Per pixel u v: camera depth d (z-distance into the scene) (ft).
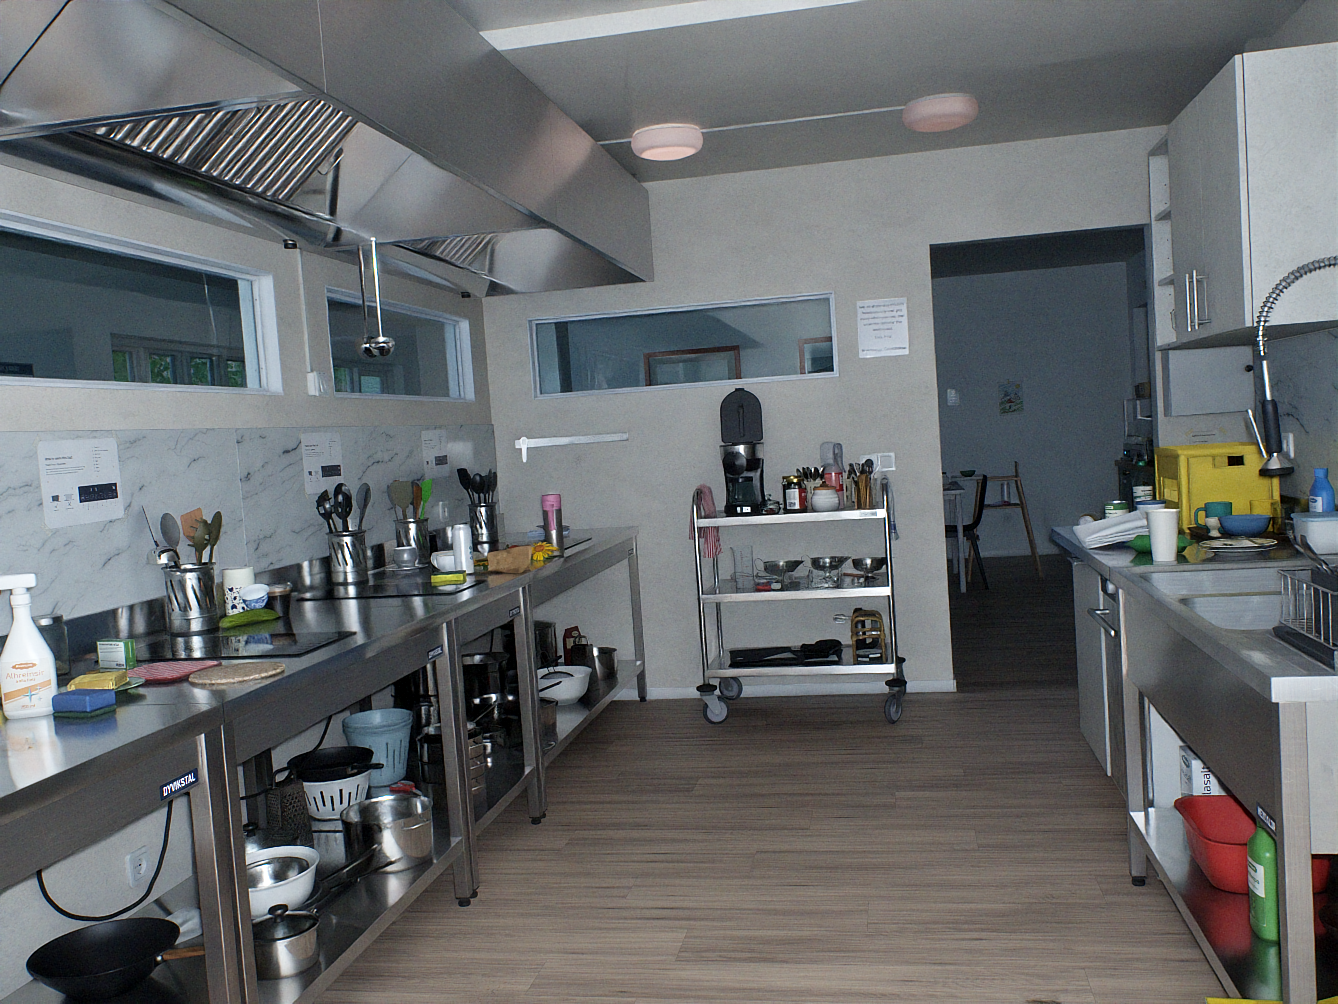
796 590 17.013
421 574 13.973
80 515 9.543
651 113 14.790
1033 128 16.984
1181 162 12.118
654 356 36.538
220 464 11.576
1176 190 12.387
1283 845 6.142
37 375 20.994
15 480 8.866
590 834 12.967
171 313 25.038
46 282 21.353
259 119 10.694
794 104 14.833
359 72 8.238
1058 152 17.641
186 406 11.123
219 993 7.224
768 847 12.186
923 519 18.393
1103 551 11.683
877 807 13.204
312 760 12.433
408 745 13.219
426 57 9.495
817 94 14.453
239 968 7.408
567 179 13.594
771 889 11.076
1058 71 14.182
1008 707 17.239
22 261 20.787
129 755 6.367
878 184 18.159
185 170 10.406
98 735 6.594
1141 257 31.780
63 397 9.476
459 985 9.543
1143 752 10.800
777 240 18.504
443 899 11.389
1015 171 17.774
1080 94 15.302
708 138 16.256
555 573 14.653
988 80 14.359
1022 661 20.313
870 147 17.465
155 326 24.464
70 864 9.254
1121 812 12.499
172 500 10.775
